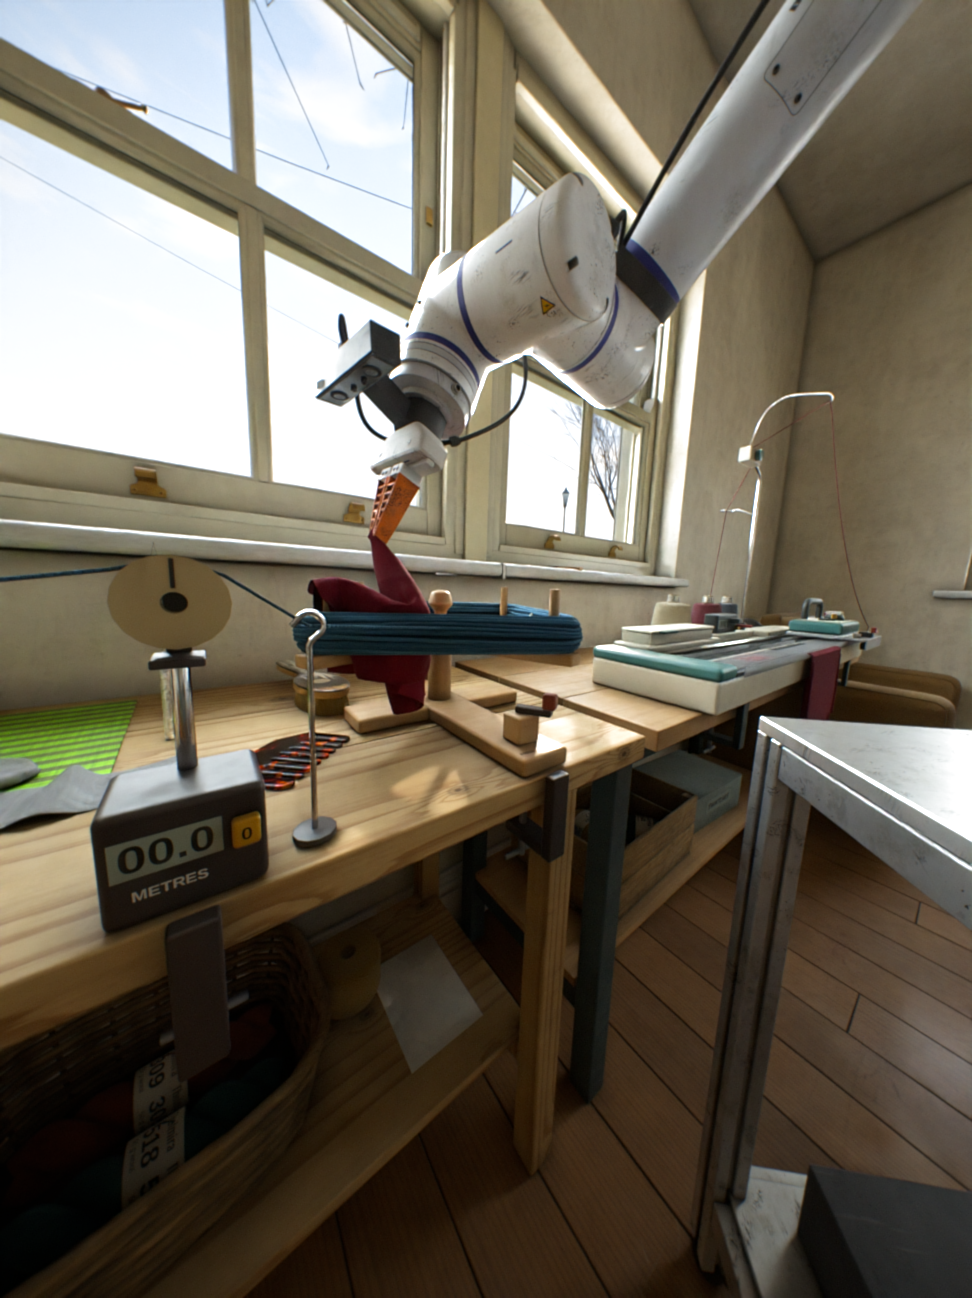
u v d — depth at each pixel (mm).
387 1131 483
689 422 1407
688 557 1527
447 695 515
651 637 699
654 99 1062
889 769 304
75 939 181
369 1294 478
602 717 551
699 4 1099
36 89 505
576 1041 671
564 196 299
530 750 365
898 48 1171
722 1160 465
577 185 304
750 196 357
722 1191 471
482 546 994
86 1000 176
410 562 750
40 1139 422
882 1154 615
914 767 310
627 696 636
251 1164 419
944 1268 368
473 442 937
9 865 224
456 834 300
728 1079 452
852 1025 800
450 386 400
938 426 1641
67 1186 399
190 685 218
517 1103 593
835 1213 398
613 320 401
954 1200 410
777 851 406
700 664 561
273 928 621
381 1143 472
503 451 1037
